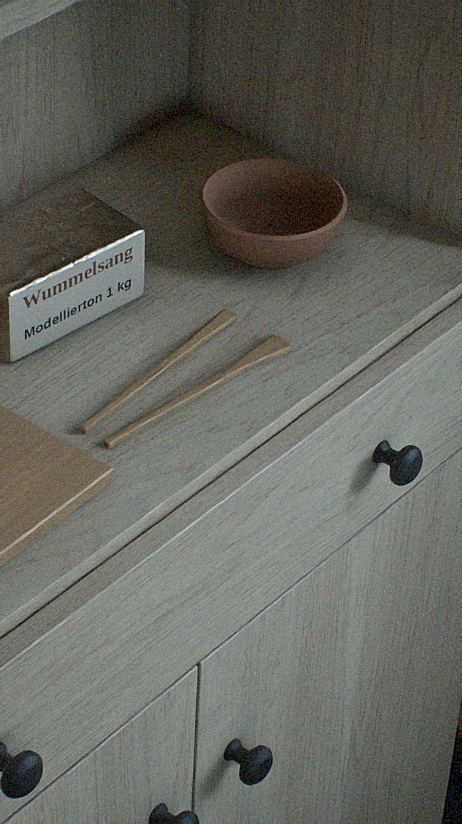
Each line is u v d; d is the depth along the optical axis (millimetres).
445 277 1569
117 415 1427
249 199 1605
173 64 1702
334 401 1466
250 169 1598
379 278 1565
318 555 1529
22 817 1355
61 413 1426
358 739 1746
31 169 1617
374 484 1551
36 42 1555
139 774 1459
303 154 1680
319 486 1481
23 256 1460
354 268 1574
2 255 1460
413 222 1625
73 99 1620
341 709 1690
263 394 1452
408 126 1592
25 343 1461
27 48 1550
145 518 1351
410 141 1598
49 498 1341
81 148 1655
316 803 1736
